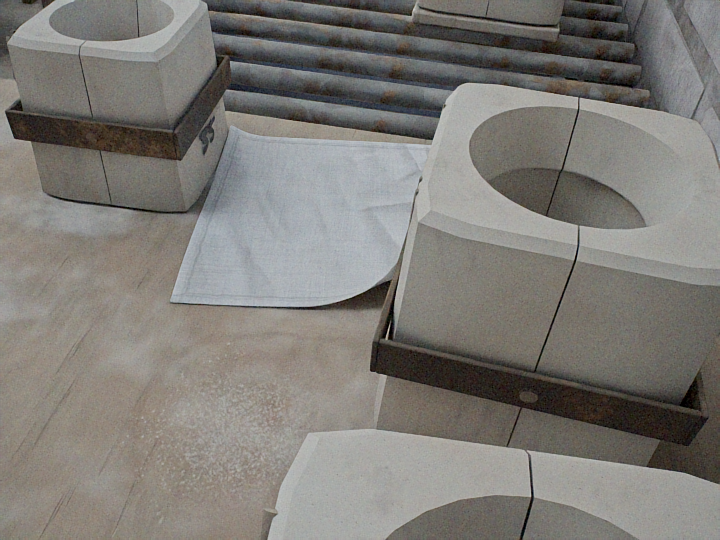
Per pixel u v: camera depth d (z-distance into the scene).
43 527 0.299
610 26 0.785
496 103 0.312
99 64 0.402
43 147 0.449
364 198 0.495
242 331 0.393
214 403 0.353
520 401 0.283
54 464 0.322
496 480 0.165
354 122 0.598
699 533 0.157
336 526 0.154
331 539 0.151
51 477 0.317
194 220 0.468
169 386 0.360
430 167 0.270
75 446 0.330
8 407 0.345
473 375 0.280
